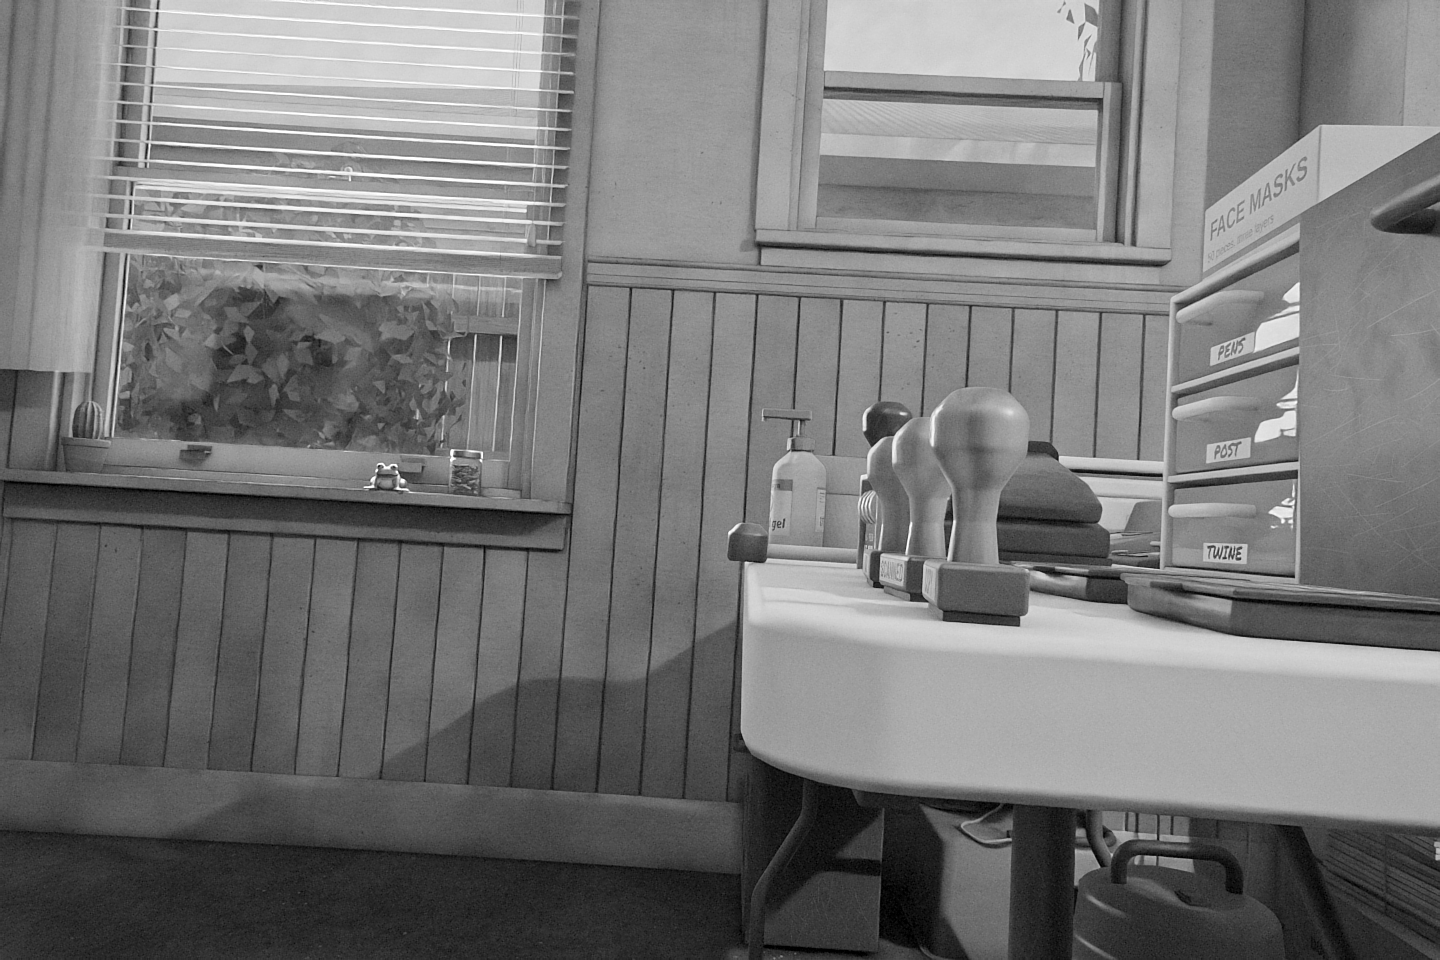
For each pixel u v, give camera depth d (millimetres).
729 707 2181
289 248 2197
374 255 2192
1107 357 2204
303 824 2177
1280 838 629
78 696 2215
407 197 2193
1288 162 787
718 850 2153
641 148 2267
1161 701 252
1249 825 2098
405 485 2185
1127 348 2204
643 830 2159
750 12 2278
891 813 2161
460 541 2197
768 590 374
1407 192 504
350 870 2043
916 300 2215
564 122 2246
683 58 2276
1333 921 583
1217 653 255
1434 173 488
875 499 530
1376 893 1467
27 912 1776
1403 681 252
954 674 254
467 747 2189
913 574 357
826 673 261
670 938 1797
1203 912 1060
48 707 2216
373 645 2207
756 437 2212
